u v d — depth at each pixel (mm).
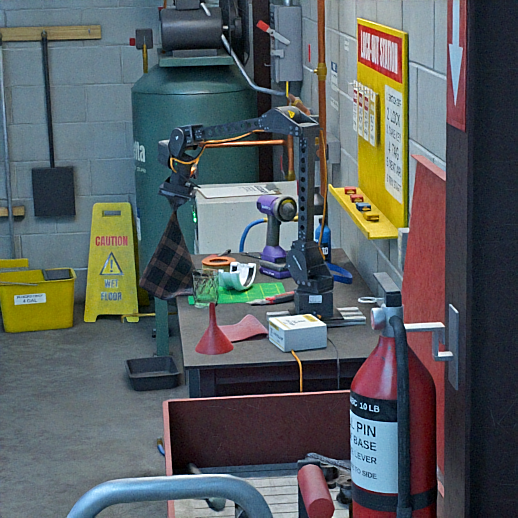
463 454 2041
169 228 4173
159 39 7458
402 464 2008
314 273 3888
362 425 2042
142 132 6477
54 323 7213
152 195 6501
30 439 5610
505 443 2106
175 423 3241
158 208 6493
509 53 1975
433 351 2065
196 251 5642
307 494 1328
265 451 3277
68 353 6792
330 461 2890
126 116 7533
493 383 2083
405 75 3635
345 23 4722
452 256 2057
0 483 5156
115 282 7345
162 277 4200
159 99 6362
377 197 4134
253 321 3782
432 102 3349
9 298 7118
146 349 6825
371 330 3773
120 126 7542
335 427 3279
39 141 7521
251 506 1440
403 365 1976
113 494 1423
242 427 3258
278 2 6981
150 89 6398
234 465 3277
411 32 3575
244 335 3712
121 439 5582
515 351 2075
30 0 7354
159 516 4818
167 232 4173
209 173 6406
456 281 2037
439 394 2790
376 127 4099
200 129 4022
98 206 7371
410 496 2045
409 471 2017
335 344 3650
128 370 6241
